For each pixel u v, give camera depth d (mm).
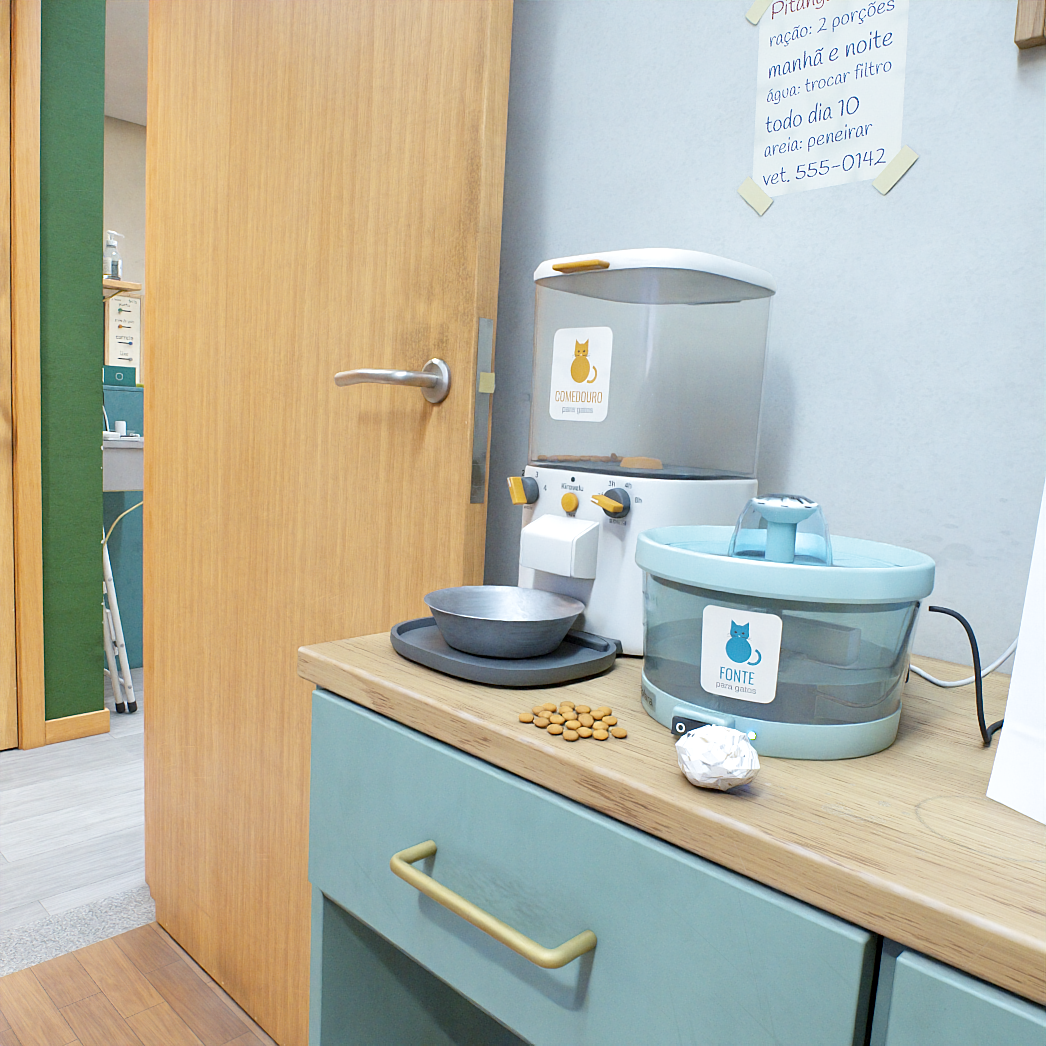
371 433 1089
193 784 1494
